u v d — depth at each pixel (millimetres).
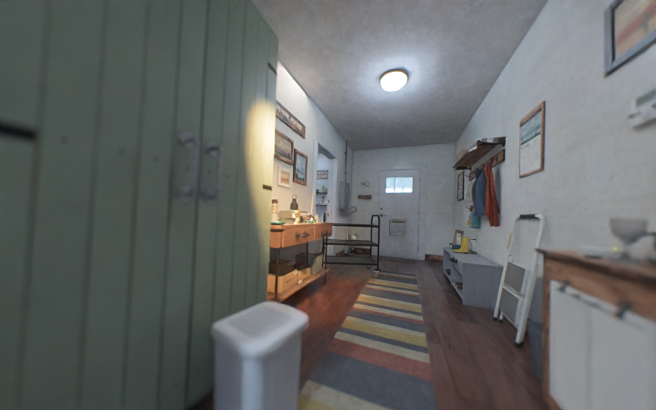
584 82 1163
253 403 710
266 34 1245
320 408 941
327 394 1016
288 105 2343
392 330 1615
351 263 2969
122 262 639
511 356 1361
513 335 1614
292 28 1796
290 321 879
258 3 1593
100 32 581
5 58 446
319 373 1149
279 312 960
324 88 2630
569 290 872
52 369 517
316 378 1113
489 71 2222
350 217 4709
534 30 1651
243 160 1097
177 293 796
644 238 849
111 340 620
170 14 748
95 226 582
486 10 1580
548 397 989
